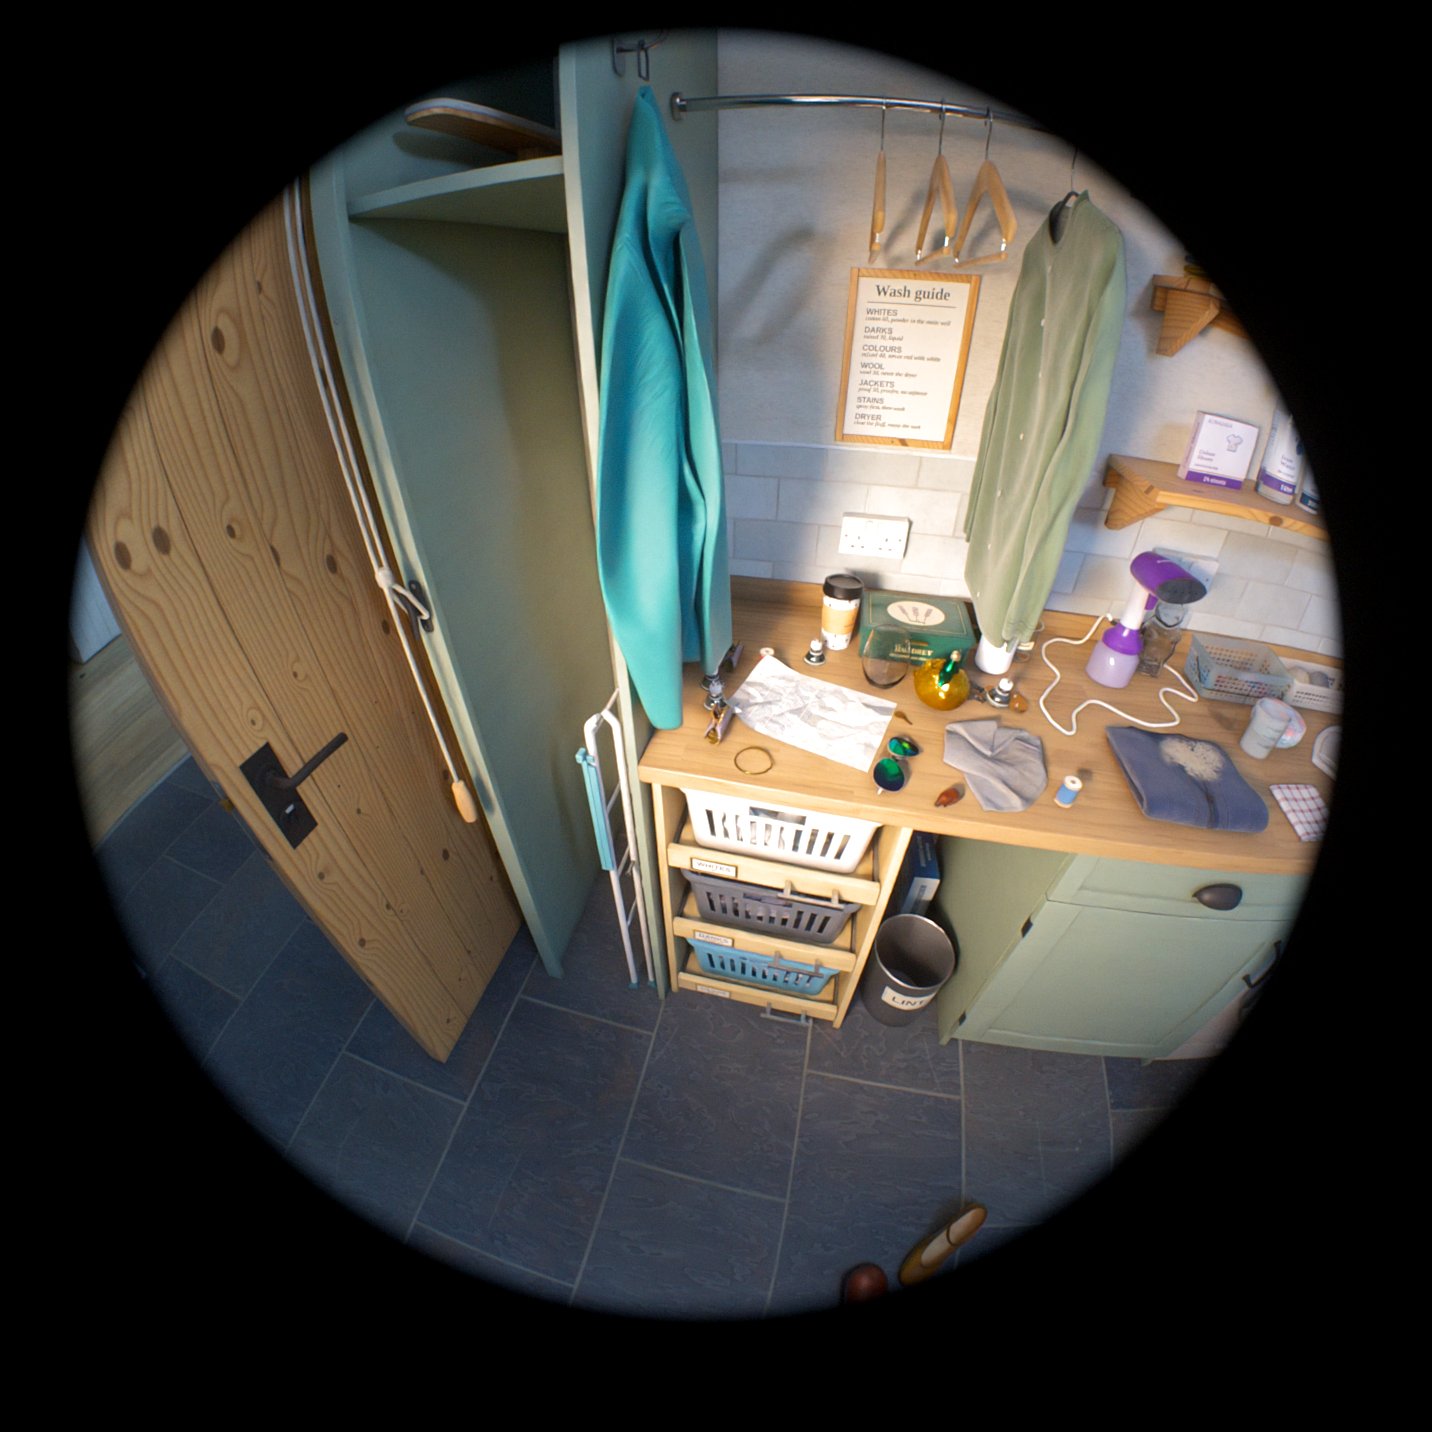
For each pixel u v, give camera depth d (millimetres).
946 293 967
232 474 665
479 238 819
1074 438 620
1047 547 694
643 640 761
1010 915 1088
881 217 553
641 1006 1483
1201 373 914
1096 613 1247
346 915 975
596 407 626
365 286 631
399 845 1104
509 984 1526
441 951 1283
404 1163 1135
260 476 706
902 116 817
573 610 1381
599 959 1594
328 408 617
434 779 1190
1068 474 645
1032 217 860
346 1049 1348
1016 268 917
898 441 1137
